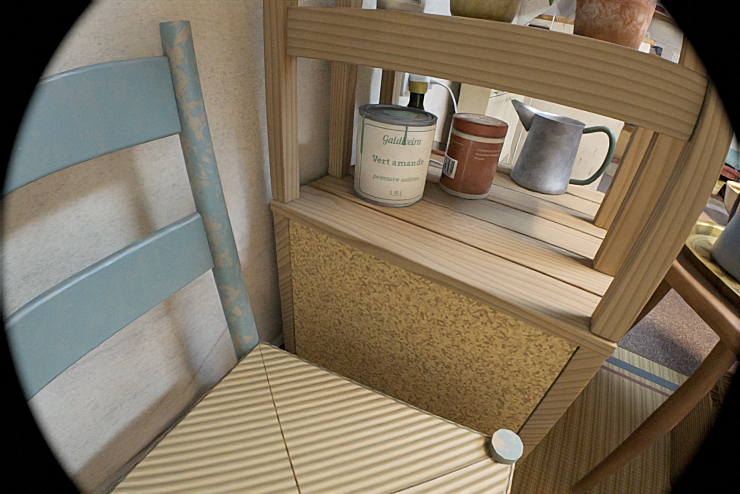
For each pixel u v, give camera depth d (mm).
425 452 318
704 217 522
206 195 293
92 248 297
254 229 489
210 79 341
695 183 203
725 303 303
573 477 558
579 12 341
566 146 537
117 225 313
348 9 289
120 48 252
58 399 302
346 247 420
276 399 349
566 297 337
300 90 463
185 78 242
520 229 455
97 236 298
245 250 489
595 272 383
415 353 439
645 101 206
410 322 418
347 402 355
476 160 485
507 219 477
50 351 200
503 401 393
